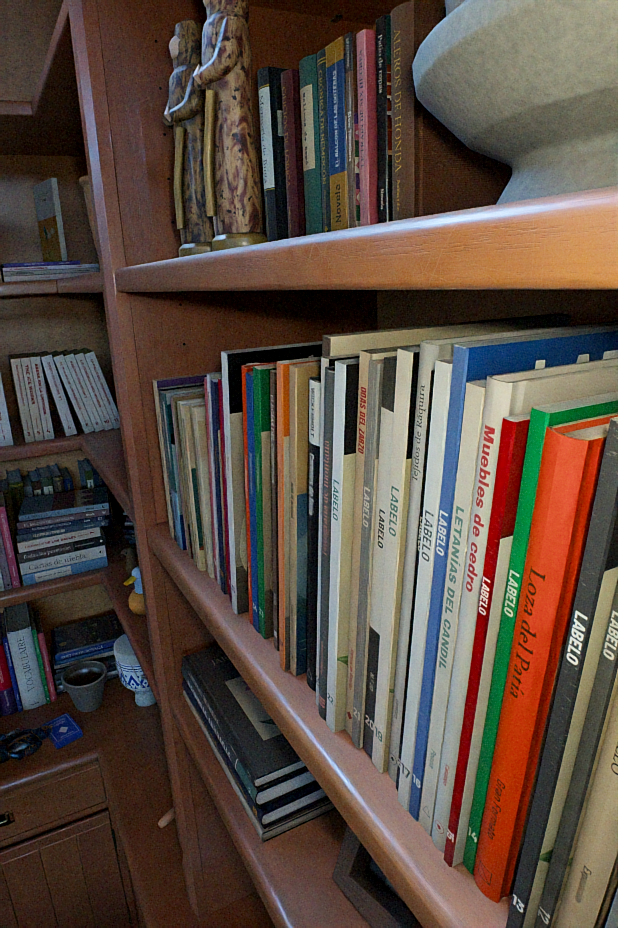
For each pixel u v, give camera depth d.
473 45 0.244
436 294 0.800
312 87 0.507
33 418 1.318
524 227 0.189
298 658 0.500
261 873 0.635
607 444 0.201
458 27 0.246
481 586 0.271
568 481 0.225
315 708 0.466
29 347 1.601
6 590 1.376
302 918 0.586
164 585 0.863
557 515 0.232
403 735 0.359
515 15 0.220
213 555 0.667
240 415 0.529
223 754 0.760
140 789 1.336
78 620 1.839
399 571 0.344
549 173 0.266
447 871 0.331
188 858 1.017
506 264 0.198
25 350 1.598
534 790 0.287
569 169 0.257
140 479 0.811
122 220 0.731
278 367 0.417
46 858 1.483
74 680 1.619
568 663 0.232
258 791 0.664
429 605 0.315
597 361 0.276
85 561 1.445
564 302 0.628
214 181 0.497
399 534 0.334
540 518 0.239
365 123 0.454
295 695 0.482
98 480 1.629
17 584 1.387
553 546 0.237
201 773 0.793
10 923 1.479
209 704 0.782
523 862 0.275
